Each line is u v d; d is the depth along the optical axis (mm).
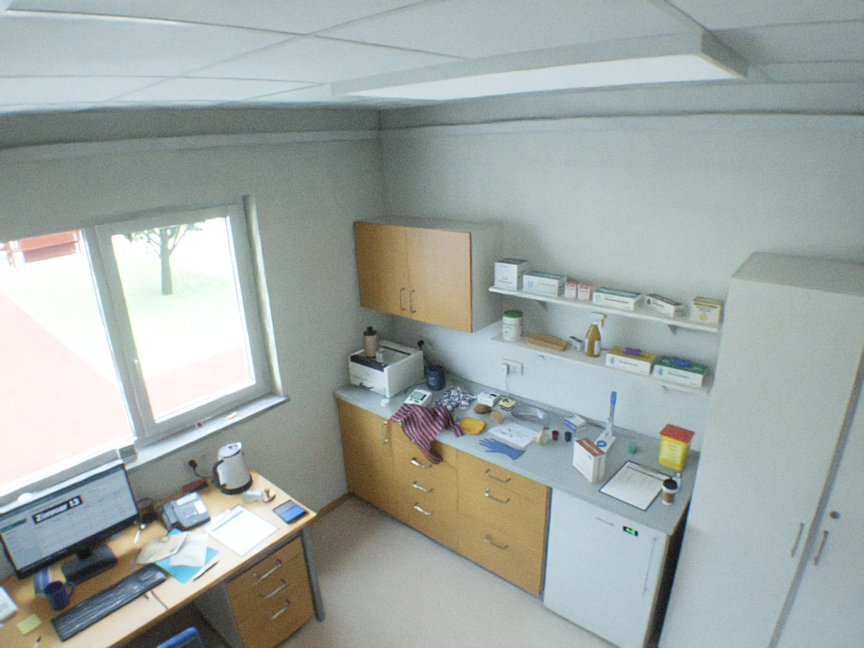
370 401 3195
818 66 1389
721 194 2118
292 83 1675
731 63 1239
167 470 2581
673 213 2273
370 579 2964
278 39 985
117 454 2478
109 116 2069
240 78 1474
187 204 2531
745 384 1774
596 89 2248
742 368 1767
